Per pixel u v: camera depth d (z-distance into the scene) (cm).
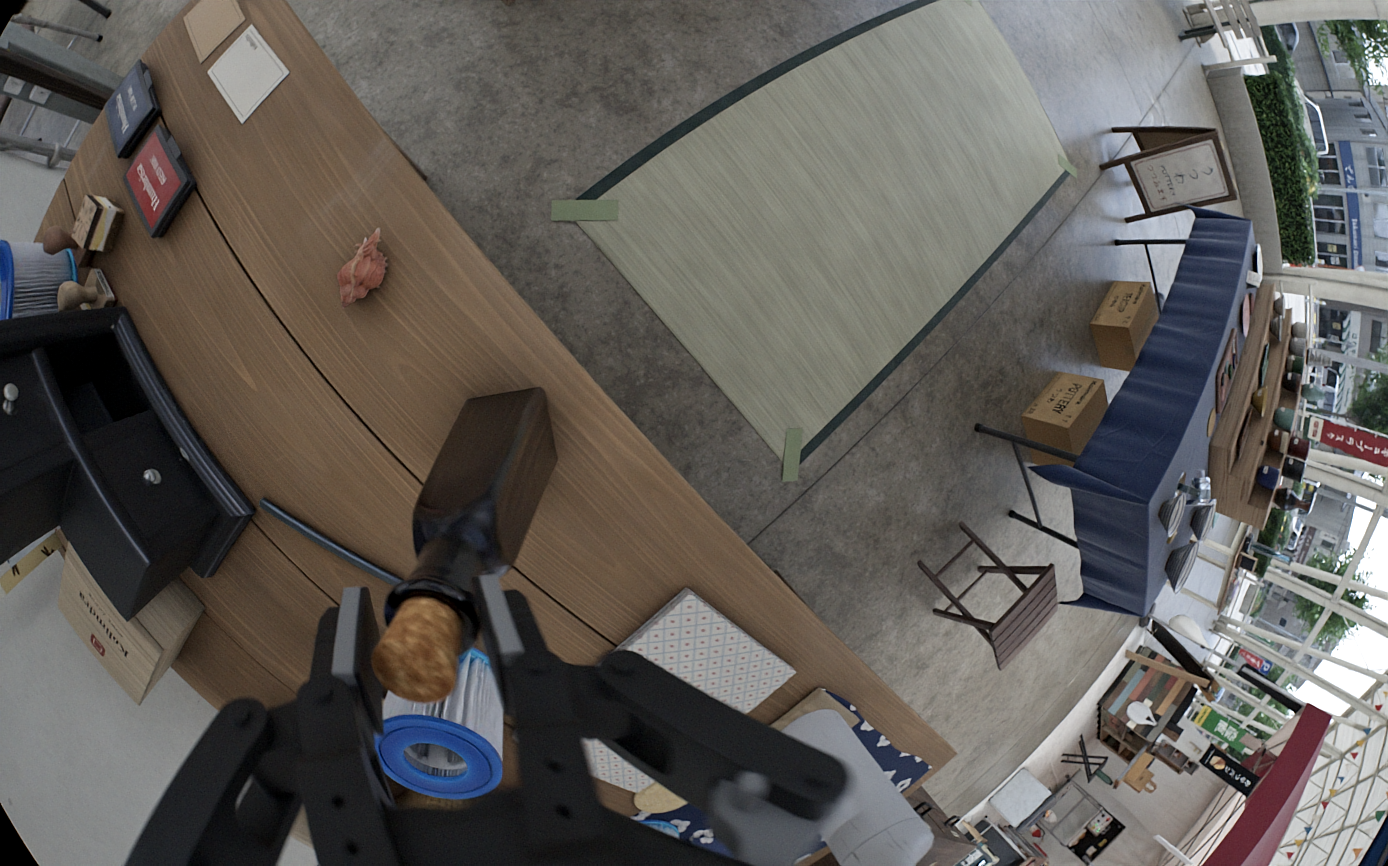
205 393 22.6
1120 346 149.0
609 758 39.2
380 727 7.5
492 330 29.5
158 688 23.8
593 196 94.8
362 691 7.2
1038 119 128.1
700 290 107.0
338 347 26.2
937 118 115.6
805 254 112.7
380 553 30.0
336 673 6.8
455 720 26.2
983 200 126.6
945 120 116.5
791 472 125.0
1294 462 73.5
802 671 45.2
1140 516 81.1
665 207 100.3
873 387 127.3
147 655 16.1
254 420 24.7
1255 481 83.3
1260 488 80.5
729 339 111.7
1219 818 176.2
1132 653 278.6
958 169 121.4
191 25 12.7
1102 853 262.1
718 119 98.6
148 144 14.2
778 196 107.3
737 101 98.5
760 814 6.4
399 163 24.7
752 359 114.6
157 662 16.6
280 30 17.6
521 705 7.5
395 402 28.4
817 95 103.7
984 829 272.5
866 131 109.9
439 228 26.8
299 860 24.5
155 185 15.7
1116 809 297.1
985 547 145.1
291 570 27.6
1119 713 271.3
